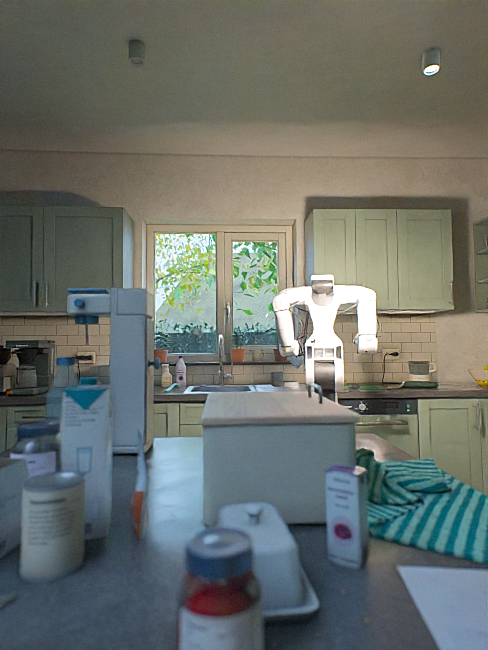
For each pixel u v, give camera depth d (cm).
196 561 34.3
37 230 282.9
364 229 296.0
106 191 320.1
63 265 283.4
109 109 264.4
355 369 322.9
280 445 65.7
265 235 344.4
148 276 334.9
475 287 332.0
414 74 234.3
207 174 325.3
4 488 58.4
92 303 113.3
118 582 50.9
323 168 330.9
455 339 329.5
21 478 61.9
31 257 282.5
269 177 328.0
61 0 183.8
